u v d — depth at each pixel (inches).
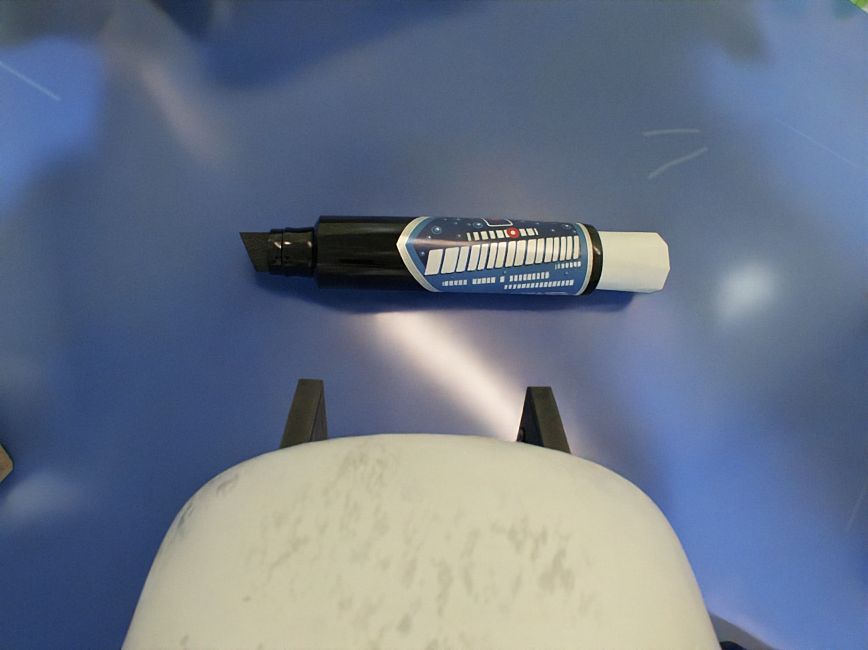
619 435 6.43
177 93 6.98
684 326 7.07
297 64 7.43
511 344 6.58
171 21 7.42
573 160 7.63
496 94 7.80
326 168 6.94
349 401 6.06
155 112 6.83
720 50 9.44
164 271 6.17
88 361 5.67
